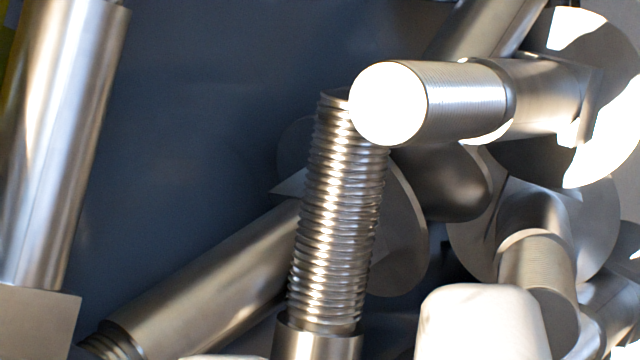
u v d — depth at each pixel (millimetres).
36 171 132
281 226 165
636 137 193
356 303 159
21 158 132
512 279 153
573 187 205
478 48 184
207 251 164
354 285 158
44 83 132
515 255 164
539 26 197
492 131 165
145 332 153
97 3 133
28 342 134
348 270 157
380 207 159
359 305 160
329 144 155
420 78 141
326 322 158
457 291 113
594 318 189
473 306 112
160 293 157
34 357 134
